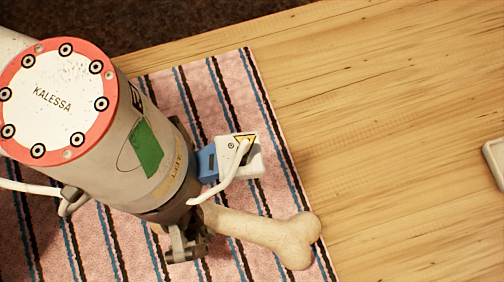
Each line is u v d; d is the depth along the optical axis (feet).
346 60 2.627
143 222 2.338
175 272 2.276
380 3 2.733
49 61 1.221
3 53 1.282
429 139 2.510
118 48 5.357
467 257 2.343
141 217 1.670
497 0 2.756
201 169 1.684
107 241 2.309
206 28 5.453
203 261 2.293
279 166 2.434
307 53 2.633
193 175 1.652
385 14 2.713
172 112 2.502
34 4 5.487
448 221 2.391
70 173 1.212
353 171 2.451
